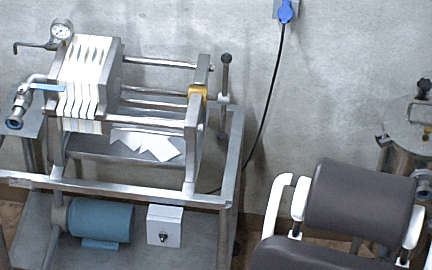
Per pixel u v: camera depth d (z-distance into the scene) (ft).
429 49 8.840
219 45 9.158
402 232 6.448
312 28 8.849
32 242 10.091
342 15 8.685
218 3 8.774
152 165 8.637
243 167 9.997
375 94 9.365
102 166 10.732
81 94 8.095
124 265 9.922
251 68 9.327
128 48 9.339
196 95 8.244
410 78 9.144
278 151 10.165
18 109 7.865
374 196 6.499
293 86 9.432
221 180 10.641
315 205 6.553
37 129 8.976
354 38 8.869
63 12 9.094
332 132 9.843
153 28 9.104
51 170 9.397
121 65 8.614
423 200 8.107
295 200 6.743
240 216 11.052
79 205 9.878
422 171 8.086
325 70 9.218
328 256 6.969
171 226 8.425
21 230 10.203
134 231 10.259
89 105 8.148
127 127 9.027
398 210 6.431
